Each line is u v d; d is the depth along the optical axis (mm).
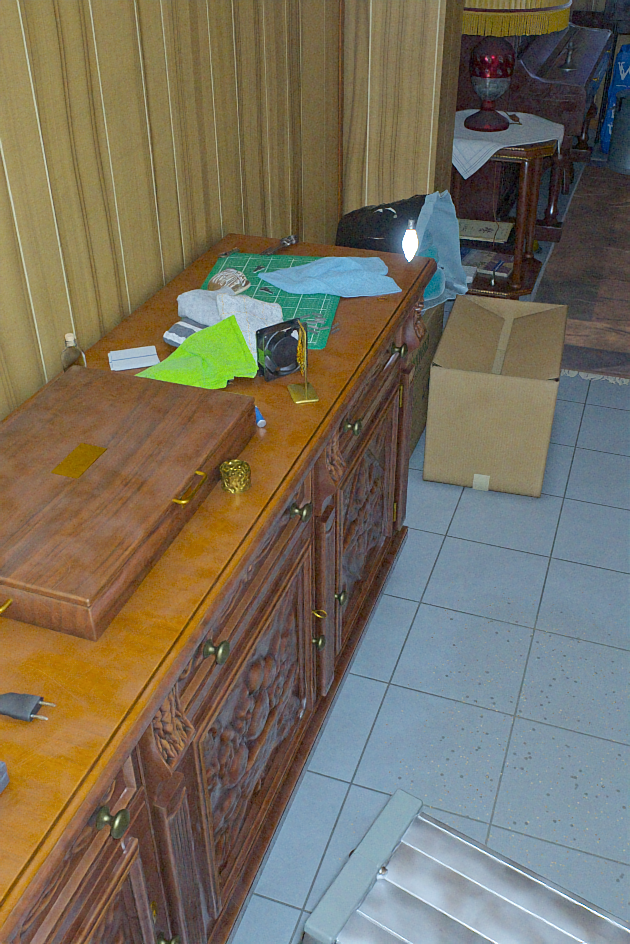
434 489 2891
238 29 2118
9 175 1452
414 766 2032
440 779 2003
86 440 1346
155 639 1105
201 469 1307
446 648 2326
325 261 2050
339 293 1906
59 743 979
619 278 4235
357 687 2221
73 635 1108
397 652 2315
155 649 1091
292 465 1415
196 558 1229
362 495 2044
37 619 1116
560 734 2101
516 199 5185
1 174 1434
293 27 2421
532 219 3926
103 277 1769
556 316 2978
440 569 2576
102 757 966
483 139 3491
